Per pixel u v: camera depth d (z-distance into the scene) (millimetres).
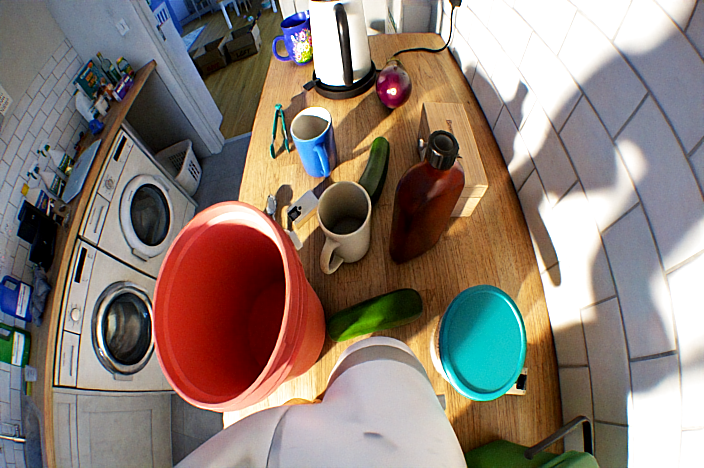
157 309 190
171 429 1078
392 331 351
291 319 186
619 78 131
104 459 530
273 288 390
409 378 108
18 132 370
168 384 1127
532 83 296
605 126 172
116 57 873
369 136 488
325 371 340
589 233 225
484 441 273
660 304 109
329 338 357
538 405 275
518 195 399
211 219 229
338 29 360
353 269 391
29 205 432
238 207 218
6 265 346
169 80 1159
